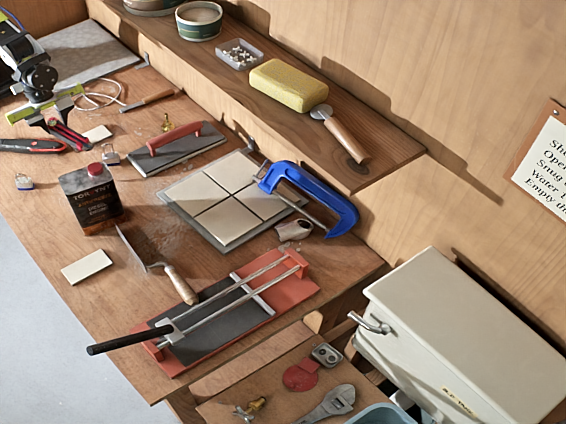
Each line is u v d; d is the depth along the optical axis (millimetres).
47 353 1956
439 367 1004
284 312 1250
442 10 770
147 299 1264
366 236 1354
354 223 1311
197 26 1104
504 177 876
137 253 1335
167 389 1138
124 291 1273
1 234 2255
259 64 1107
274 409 1198
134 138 1552
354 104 1048
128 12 1212
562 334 980
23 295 2093
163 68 1683
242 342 1212
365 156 941
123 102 1637
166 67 1661
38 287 2118
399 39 877
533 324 1037
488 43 744
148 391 1133
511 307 1065
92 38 1809
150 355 1169
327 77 1092
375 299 1030
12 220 1374
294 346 1690
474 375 941
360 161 944
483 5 707
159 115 1608
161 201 1428
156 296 1270
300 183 1350
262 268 1239
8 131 1558
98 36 1816
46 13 1807
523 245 939
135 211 1406
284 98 1016
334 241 1376
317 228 1397
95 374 1921
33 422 1789
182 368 1154
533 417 890
